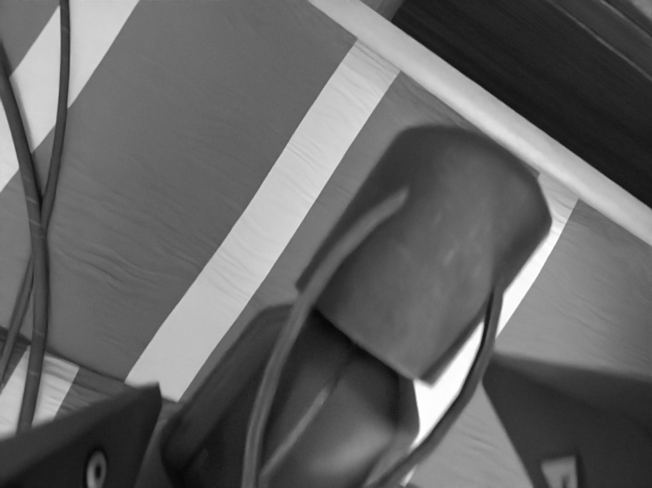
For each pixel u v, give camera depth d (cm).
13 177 26.8
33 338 26.4
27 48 26.6
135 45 27.6
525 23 55.1
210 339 28.6
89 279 27.5
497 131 31.5
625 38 49.0
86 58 27.2
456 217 9.0
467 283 9.2
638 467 5.3
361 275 9.3
